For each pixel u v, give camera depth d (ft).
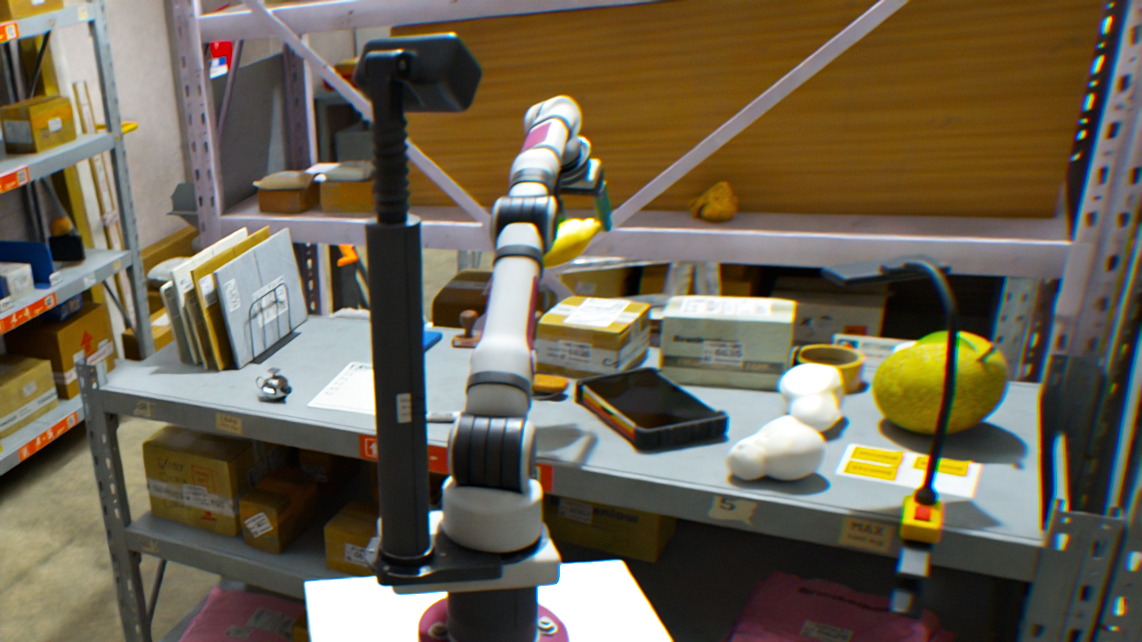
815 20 5.541
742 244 5.836
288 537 6.978
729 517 4.827
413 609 4.457
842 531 4.547
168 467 7.355
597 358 5.957
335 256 11.878
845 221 5.719
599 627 4.162
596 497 5.196
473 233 6.778
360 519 6.596
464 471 3.633
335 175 7.427
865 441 4.993
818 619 5.226
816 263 5.652
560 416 5.706
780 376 5.539
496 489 3.623
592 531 6.407
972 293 10.944
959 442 4.857
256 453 7.249
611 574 4.457
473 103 6.832
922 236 5.351
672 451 5.191
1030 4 5.005
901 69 5.405
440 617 4.147
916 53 5.341
